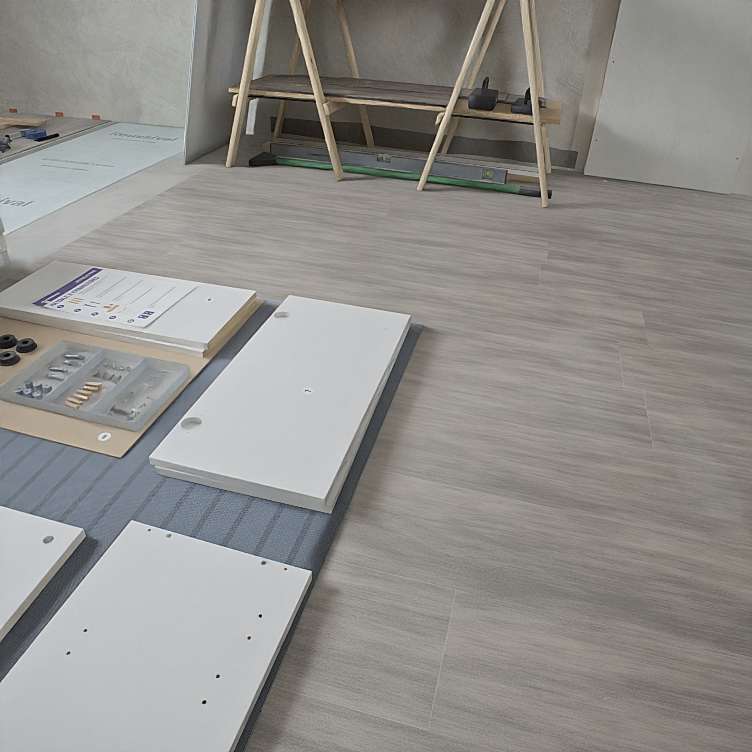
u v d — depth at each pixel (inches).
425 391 47.01
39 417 41.75
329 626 30.01
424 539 34.91
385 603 31.26
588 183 96.26
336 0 93.29
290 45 102.52
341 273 63.90
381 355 48.29
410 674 28.10
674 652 29.44
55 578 31.18
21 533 32.69
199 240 69.70
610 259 70.59
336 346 49.11
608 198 90.24
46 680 26.00
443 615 30.81
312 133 109.96
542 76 95.21
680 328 57.41
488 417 44.65
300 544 33.97
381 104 84.89
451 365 50.21
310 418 41.32
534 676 28.22
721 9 82.52
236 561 32.01
